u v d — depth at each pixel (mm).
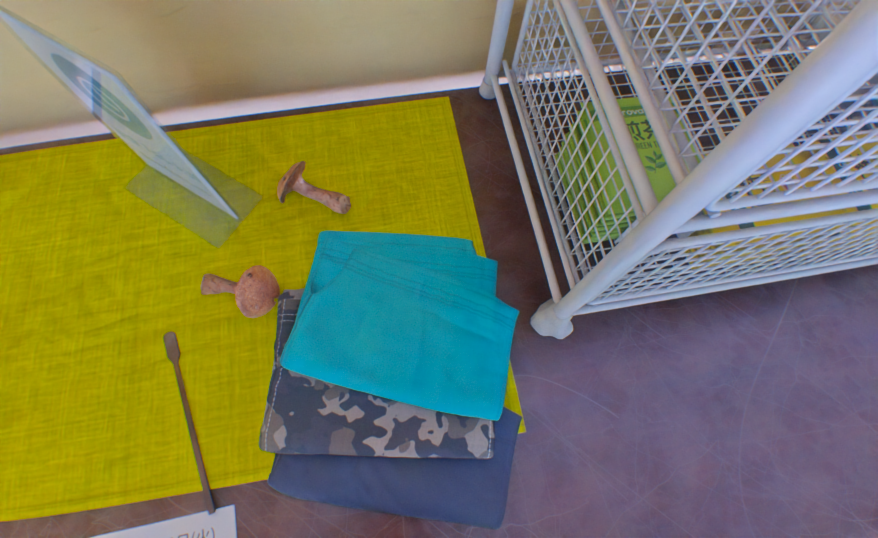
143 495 276
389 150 374
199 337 313
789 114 106
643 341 320
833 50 91
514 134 353
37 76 340
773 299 334
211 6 315
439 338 296
